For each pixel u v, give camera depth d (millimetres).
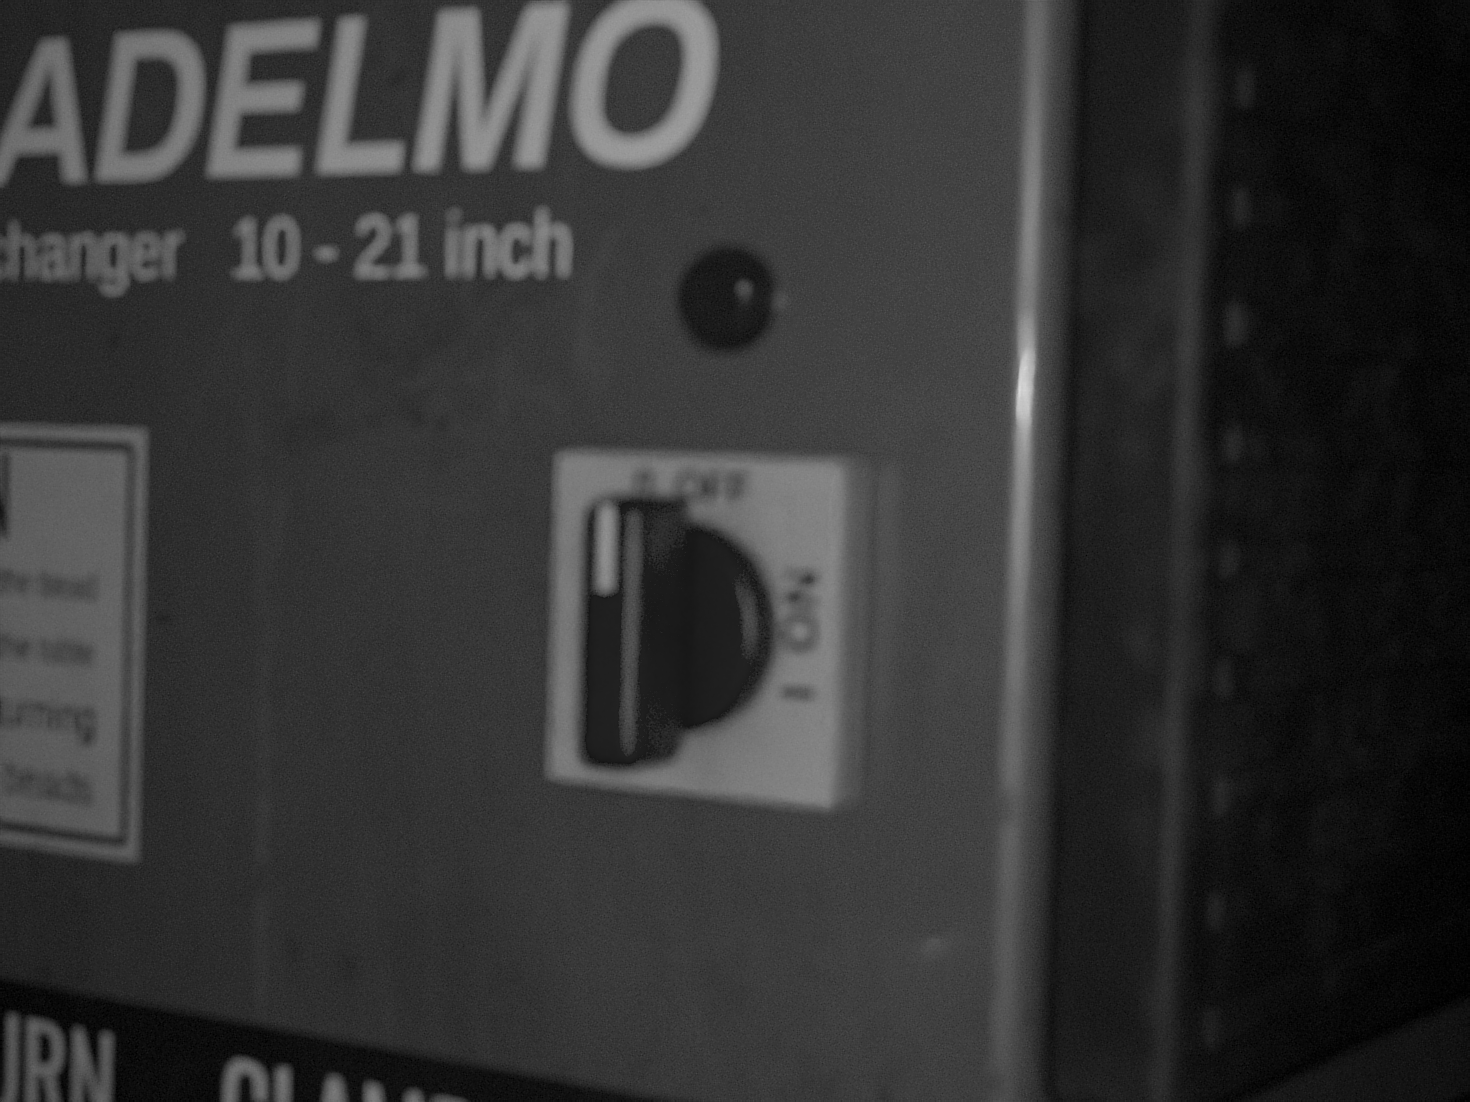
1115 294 533
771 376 569
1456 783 655
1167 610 529
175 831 658
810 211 563
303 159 633
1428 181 621
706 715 554
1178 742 529
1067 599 540
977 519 544
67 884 678
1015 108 538
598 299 591
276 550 640
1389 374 606
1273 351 552
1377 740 607
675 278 580
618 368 589
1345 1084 689
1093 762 538
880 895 557
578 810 596
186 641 655
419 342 617
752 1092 574
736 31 571
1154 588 530
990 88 541
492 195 605
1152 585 530
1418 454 614
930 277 549
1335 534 584
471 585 610
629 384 587
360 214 625
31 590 682
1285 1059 574
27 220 681
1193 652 529
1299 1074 663
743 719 559
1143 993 533
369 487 625
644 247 584
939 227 547
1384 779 615
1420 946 630
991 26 540
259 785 644
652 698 544
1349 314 585
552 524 598
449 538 613
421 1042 620
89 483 671
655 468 569
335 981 633
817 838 565
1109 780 536
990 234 541
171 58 654
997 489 542
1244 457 534
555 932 600
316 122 631
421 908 619
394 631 622
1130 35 530
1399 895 626
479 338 608
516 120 601
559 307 596
